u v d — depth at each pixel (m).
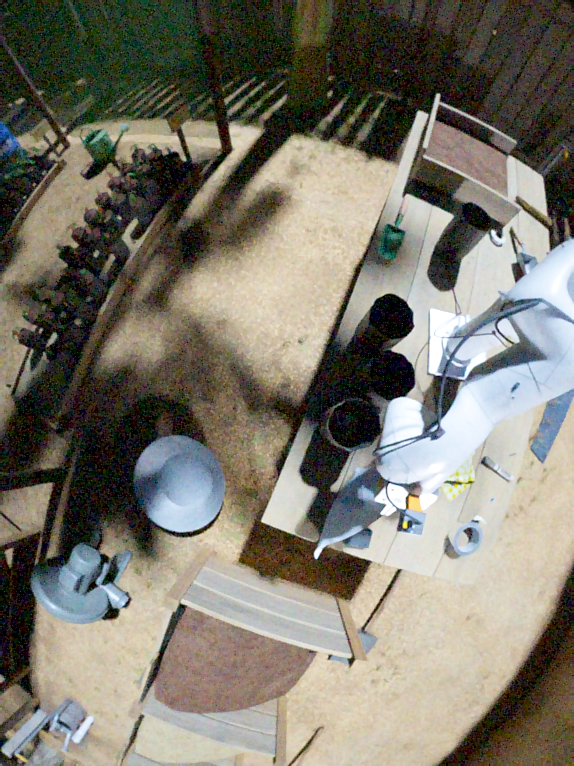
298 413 1.609
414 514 0.475
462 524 0.739
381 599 1.498
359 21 1.172
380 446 0.420
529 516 1.532
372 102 1.894
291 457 0.796
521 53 0.811
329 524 0.729
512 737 1.071
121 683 1.415
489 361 0.332
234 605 1.130
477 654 1.429
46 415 1.564
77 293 1.644
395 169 1.789
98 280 1.521
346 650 1.024
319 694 1.421
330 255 1.704
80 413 1.615
